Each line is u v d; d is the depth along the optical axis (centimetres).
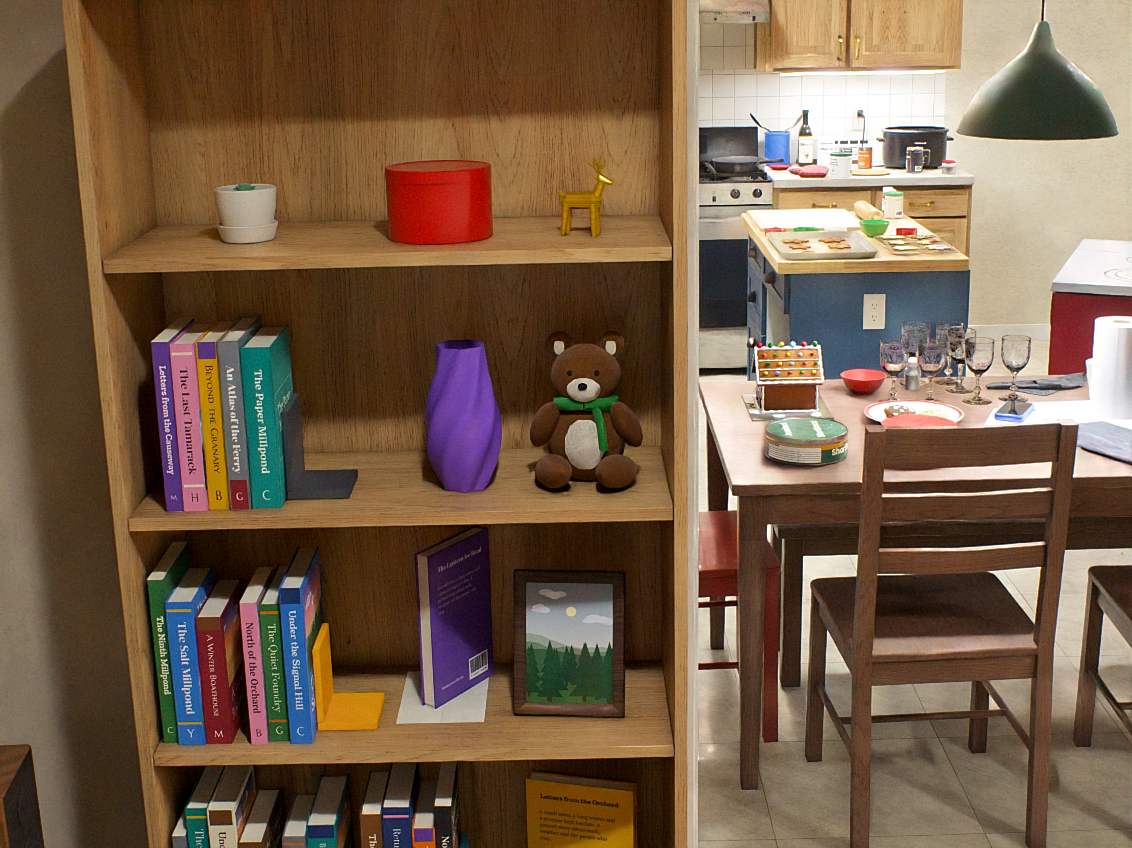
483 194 207.6
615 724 225.8
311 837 226.8
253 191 208.1
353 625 245.4
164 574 217.6
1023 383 416.6
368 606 244.6
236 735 224.7
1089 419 384.6
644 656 247.1
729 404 405.0
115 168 207.5
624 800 232.9
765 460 357.7
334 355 233.8
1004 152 777.9
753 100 769.8
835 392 414.4
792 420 367.0
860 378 418.3
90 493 241.6
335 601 244.3
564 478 214.2
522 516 210.1
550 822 237.4
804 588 484.3
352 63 222.4
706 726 396.5
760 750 383.4
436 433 215.1
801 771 372.8
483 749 219.3
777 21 728.5
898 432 308.8
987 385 415.7
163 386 207.5
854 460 356.3
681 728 218.2
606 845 235.8
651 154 226.1
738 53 763.7
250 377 208.1
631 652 246.9
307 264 200.9
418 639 246.1
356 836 255.4
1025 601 470.2
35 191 229.1
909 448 309.6
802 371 392.6
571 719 227.7
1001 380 423.1
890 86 768.2
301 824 230.2
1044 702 329.9
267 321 232.4
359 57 222.2
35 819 210.5
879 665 327.5
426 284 231.0
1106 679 416.9
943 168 724.1
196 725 221.2
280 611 216.4
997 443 309.5
